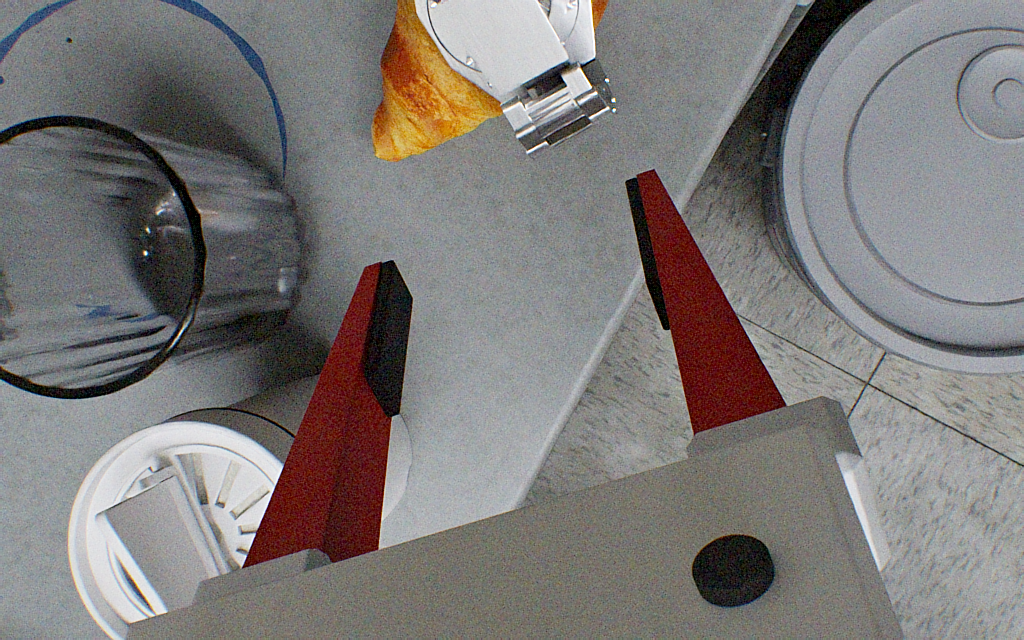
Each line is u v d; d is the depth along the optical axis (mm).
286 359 371
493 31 286
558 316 362
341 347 171
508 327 364
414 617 98
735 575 87
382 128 348
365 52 363
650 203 174
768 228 1196
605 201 359
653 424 1263
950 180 875
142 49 370
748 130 1235
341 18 363
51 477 381
